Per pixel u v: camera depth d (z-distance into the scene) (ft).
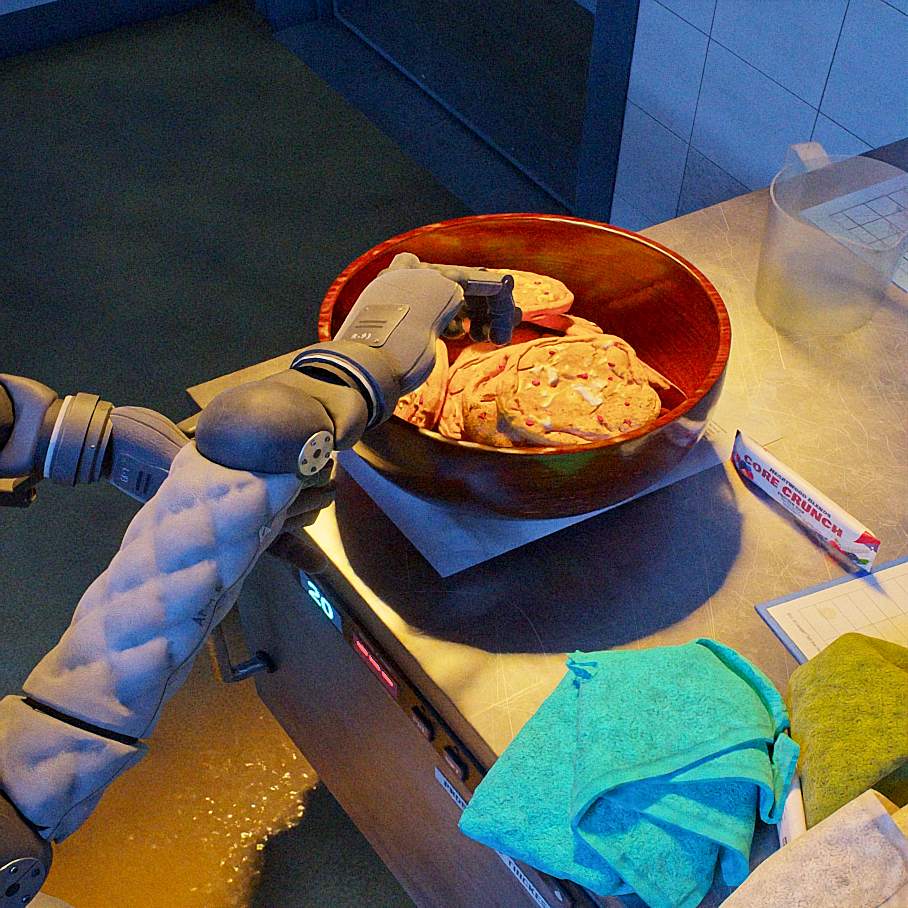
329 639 4.231
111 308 8.398
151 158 9.290
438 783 4.011
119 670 2.666
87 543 7.302
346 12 10.078
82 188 9.092
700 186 7.024
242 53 10.041
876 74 5.696
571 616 3.669
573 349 3.534
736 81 6.414
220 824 6.322
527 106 8.717
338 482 3.946
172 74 9.877
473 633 3.634
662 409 3.964
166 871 6.180
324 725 5.001
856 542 3.683
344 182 9.148
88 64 9.945
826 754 3.193
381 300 3.132
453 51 9.122
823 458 4.014
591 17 7.729
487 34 8.685
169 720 6.652
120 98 9.698
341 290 3.742
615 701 3.283
